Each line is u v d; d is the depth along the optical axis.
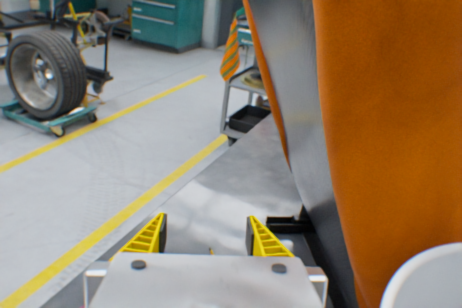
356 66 0.313
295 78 0.493
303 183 0.744
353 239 0.444
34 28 5.574
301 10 0.349
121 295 0.138
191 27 5.237
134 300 0.135
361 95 0.333
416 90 0.330
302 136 0.604
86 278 0.179
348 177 0.397
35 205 2.160
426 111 0.346
